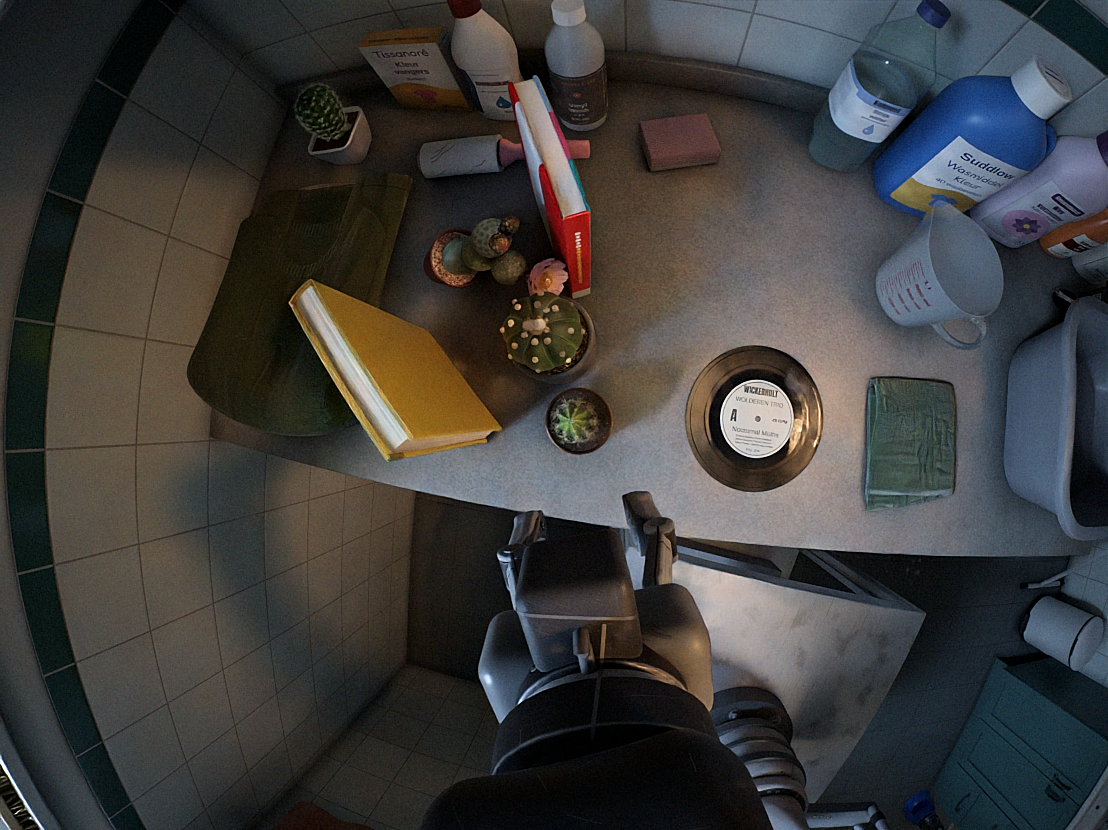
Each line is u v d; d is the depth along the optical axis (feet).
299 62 1.561
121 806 0.849
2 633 0.596
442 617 4.797
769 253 1.626
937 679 4.113
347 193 1.782
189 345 1.679
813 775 1.978
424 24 1.405
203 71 1.221
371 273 1.649
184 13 0.944
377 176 1.673
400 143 1.796
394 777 2.885
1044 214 1.113
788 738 1.742
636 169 1.683
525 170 1.731
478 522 4.758
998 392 1.496
